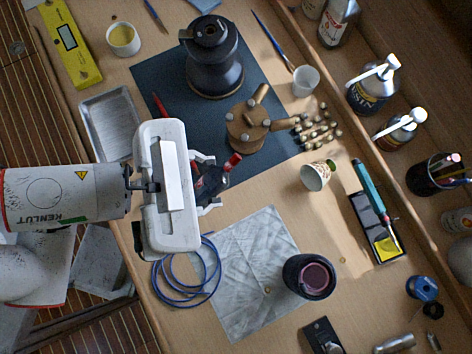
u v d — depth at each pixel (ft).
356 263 2.409
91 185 1.347
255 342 2.297
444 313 2.326
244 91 2.706
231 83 2.560
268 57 2.785
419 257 2.414
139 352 5.002
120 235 2.428
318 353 2.240
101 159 2.549
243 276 2.392
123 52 2.716
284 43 2.814
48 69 2.713
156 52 2.804
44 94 5.963
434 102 0.744
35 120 5.852
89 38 2.842
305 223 2.476
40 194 1.263
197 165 2.571
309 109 2.678
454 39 0.625
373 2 0.775
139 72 2.753
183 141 1.631
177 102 2.689
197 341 2.302
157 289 2.381
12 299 1.434
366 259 2.415
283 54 2.757
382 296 2.356
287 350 2.284
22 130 5.813
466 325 2.297
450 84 0.678
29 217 1.261
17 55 6.149
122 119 2.661
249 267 2.406
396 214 2.485
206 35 2.187
